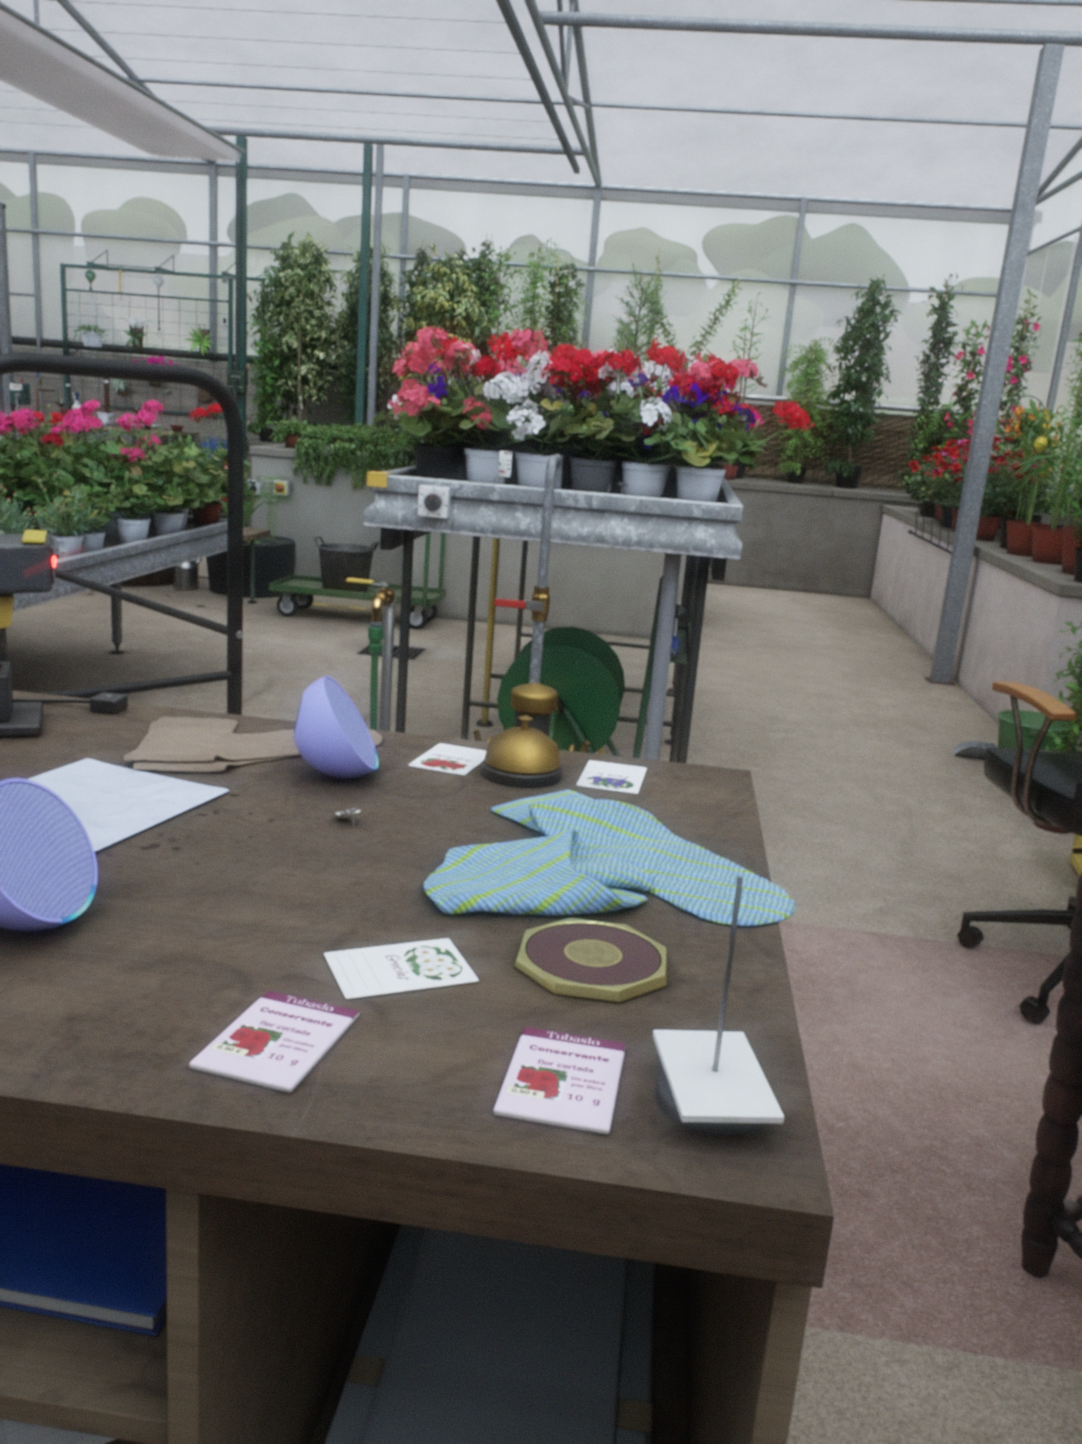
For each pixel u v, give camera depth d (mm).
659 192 9282
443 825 982
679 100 7778
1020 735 2679
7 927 719
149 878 834
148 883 826
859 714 5258
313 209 9651
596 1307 1054
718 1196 541
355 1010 670
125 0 7200
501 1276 1082
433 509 2728
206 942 746
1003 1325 1696
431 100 8122
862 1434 1494
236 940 752
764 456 9595
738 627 7236
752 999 727
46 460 4157
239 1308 691
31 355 1788
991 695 5427
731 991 735
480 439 3015
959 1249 1845
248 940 753
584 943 768
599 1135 579
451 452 2977
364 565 6411
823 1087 2265
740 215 9253
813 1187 553
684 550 2726
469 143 8371
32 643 5380
